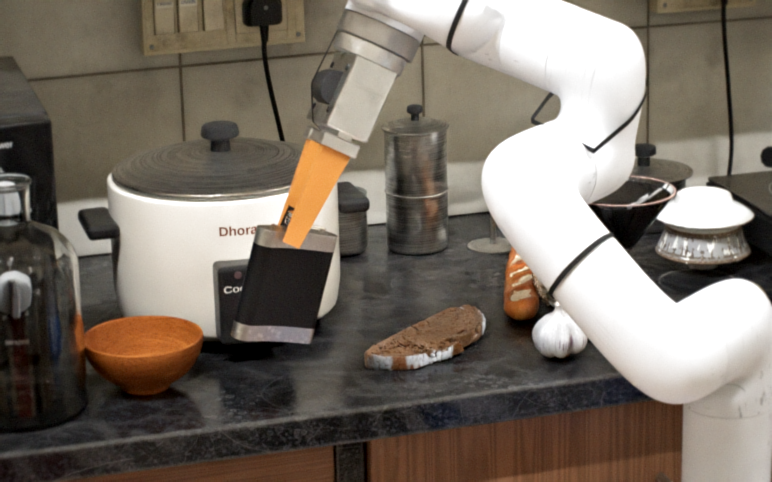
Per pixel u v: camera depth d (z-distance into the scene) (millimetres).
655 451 2127
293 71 2497
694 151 2682
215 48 2434
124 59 2433
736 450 1795
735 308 1752
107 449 1925
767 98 2692
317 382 2060
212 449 1956
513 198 1746
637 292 1703
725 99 2675
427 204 2434
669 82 2645
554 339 2083
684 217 2331
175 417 1978
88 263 2457
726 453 1797
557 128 1794
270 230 1905
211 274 2105
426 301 2292
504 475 2083
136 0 2418
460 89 2565
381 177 2566
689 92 2657
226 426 1956
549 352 2089
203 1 2407
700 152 2685
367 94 1888
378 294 2319
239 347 2160
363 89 1887
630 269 1709
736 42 2657
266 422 1965
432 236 2447
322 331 2205
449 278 2368
